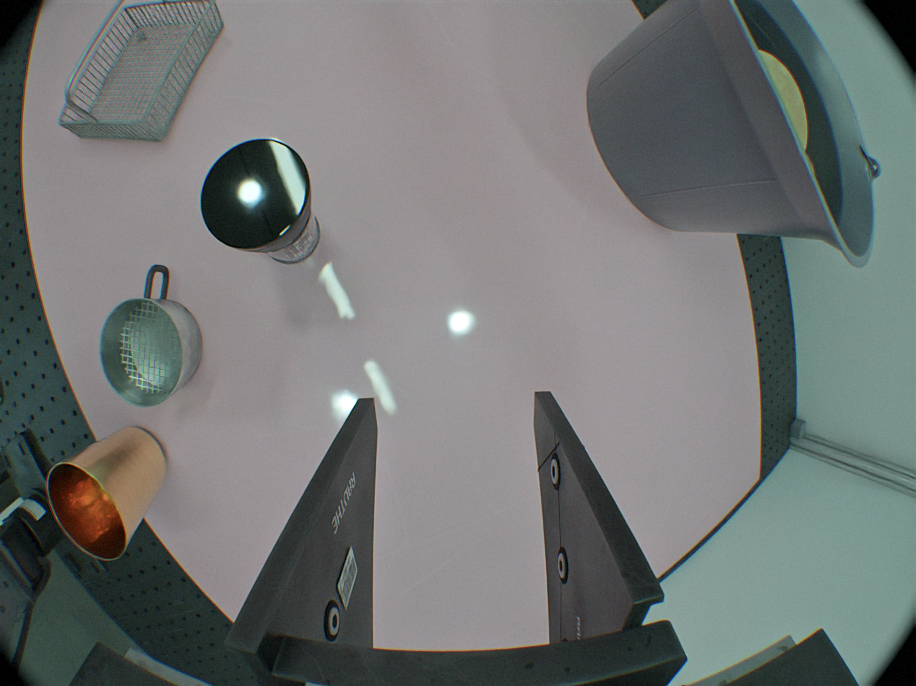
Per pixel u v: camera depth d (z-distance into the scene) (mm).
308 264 291
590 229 352
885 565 200
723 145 201
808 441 499
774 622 287
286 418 303
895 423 295
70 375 237
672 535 460
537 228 338
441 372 332
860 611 184
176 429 276
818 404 477
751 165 191
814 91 211
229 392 287
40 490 219
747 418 474
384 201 300
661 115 238
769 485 511
